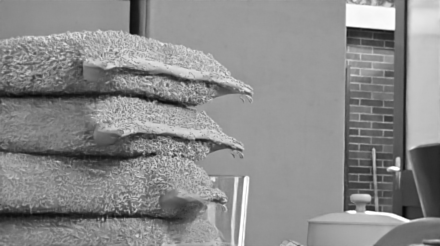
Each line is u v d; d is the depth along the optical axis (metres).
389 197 9.020
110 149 0.519
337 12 3.186
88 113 0.522
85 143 0.521
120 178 0.529
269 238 3.068
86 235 0.533
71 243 0.538
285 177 3.097
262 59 3.098
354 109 8.969
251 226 3.053
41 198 0.531
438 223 0.451
